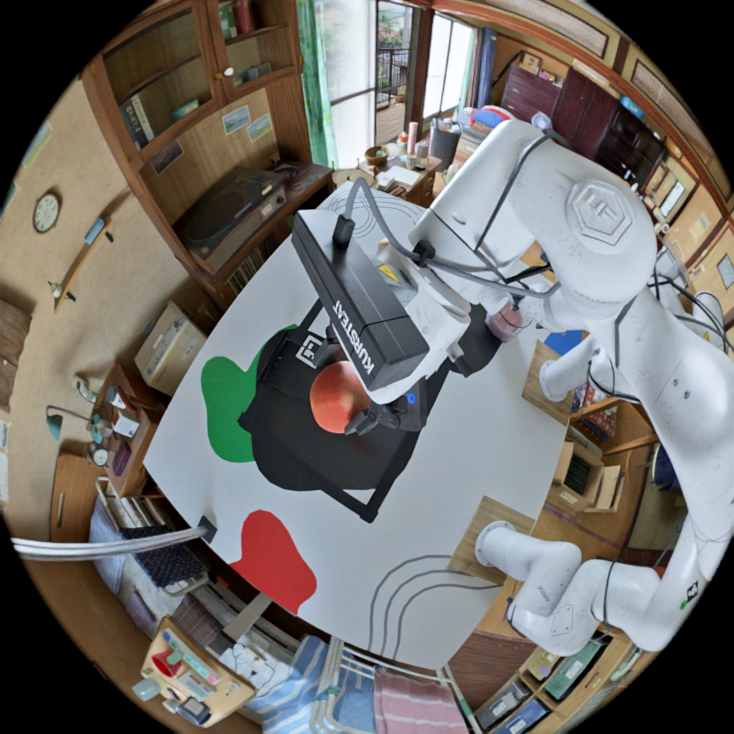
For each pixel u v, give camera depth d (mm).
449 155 1927
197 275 863
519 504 573
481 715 455
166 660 225
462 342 733
